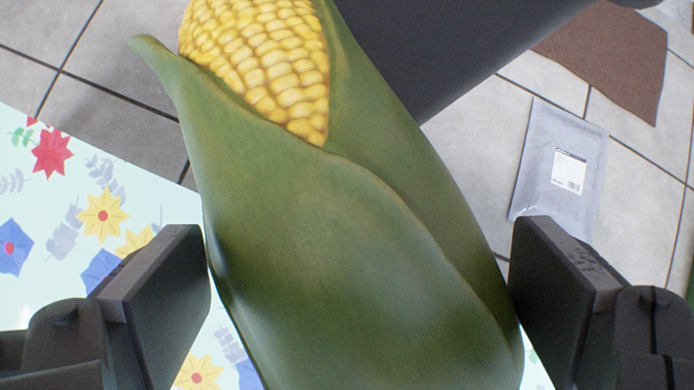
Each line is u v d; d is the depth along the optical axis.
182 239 0.089
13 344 0.058
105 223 0.319
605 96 1.217
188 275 0.092
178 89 0.101
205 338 0.315
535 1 0.359
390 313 0.076
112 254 0.317
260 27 0.099
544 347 0.079
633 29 1.273
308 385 0.082
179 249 0.087
